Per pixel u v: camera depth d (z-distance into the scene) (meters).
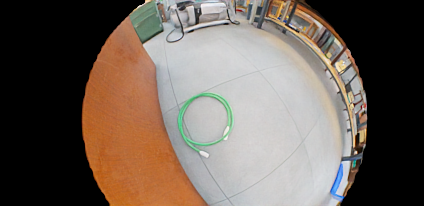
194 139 0.290
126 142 0.091
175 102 0.322
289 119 0.322
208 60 0.387
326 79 0.485
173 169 0.206
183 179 0.219
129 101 0.130
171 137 0.287
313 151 0.286
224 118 0.312
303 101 0.353
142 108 0.184
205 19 0.454
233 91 0.341
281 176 0.261
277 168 0.270
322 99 0.379
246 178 0.261
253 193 0.244
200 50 0.413
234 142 0.293
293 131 0.309
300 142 0.297
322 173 0.244
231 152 0.284
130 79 0.138
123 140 0.084
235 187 0.252
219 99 0.321
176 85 0.343
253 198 0.238
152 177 0.114
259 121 0.314
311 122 0.325
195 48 0.421
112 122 0.065
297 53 0.513
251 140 0.296
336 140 0.301
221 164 0.273
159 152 0.189
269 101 0.338
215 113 0.316
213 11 0.374
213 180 0.257
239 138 0.297
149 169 0.120
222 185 0.253
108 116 0.055
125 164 0.066
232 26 0.565
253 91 0.346
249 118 0.316
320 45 0.740
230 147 0.288
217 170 0.267
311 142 0.298
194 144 0.286
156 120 0.246
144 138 0.153
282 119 0.320
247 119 0.315
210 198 0.236
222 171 0.266
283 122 0.317
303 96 0.362
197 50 0.414
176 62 0.385
